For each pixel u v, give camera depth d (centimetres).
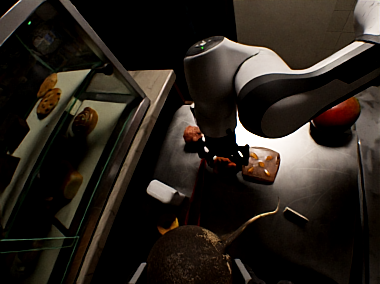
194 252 12.5
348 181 39.9
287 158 48.1
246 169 49.4
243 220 45.2
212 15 117.8
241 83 23.5
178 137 63.6
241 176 50.5
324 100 18.1
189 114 66.4
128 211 57.5
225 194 49.8
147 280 12.5
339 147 44.0
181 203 50.6
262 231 42.4
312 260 35.7
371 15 15.9
